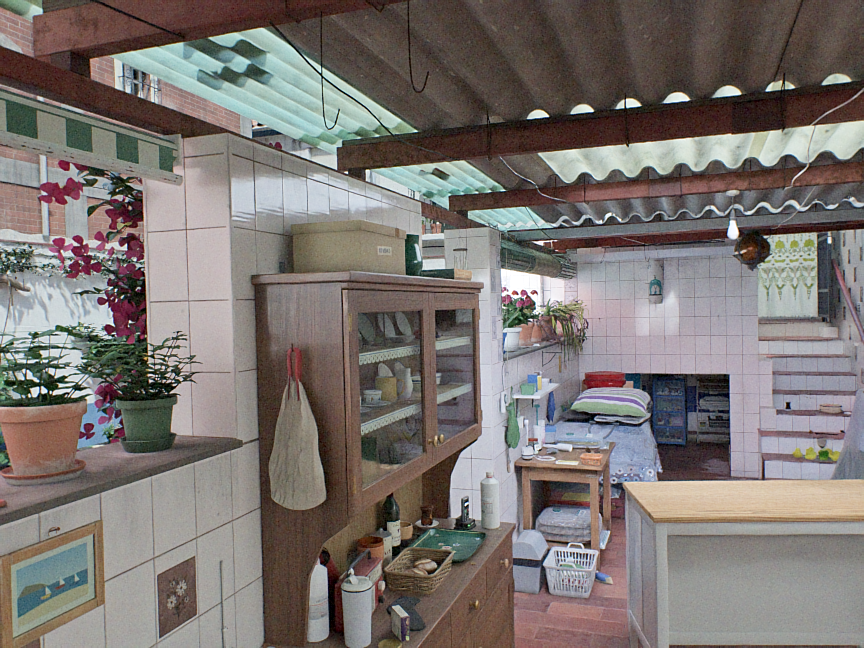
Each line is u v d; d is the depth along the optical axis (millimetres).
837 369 7855
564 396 7069
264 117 2805
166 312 2060
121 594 1582
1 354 6998
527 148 2791
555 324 6743
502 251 4866
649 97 2565
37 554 1363
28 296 7291
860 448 5432
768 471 6709
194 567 1813
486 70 2327
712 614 3468
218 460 1910
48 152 1557
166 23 1530
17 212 7244
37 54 1658
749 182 3896
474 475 4584
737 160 3709
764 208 5294
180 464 1742
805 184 3804
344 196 2630
